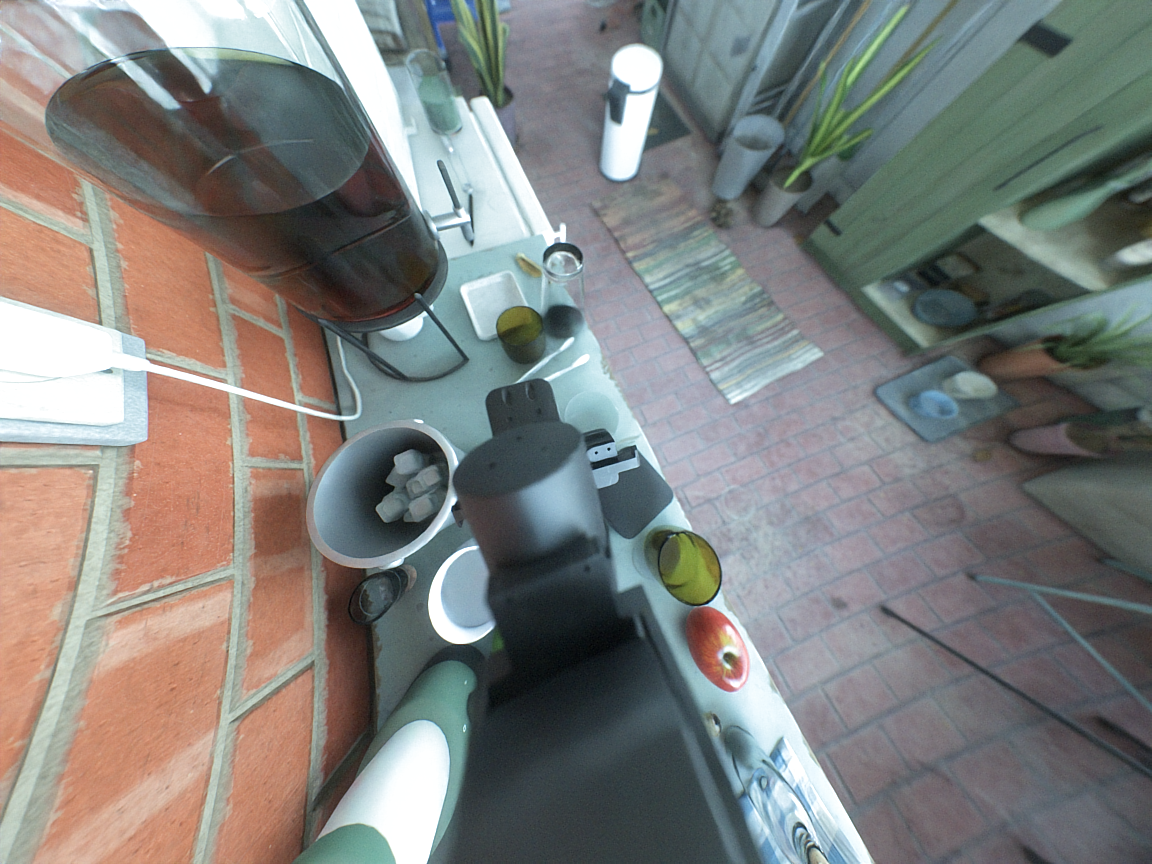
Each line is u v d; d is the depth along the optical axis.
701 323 1.546
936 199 1.270
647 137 2.009
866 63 1.354
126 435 0.242
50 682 0.203
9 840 0.191
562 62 2.224
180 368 0.299
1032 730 1.094
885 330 1.555
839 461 1.332
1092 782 1.074
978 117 1.168
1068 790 1.063
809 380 1.462
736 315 1.569
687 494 1.260
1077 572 1.240
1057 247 1.162
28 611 0.202
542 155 1.935
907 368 1.493
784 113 1.939
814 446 1.350
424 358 0.498
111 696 0.214
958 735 1.074
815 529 1.236
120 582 0.226
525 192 0.668
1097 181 1.170
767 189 1.655
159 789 0.223
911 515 1.273
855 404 1.424
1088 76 1.040
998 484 1.327
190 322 0.327
